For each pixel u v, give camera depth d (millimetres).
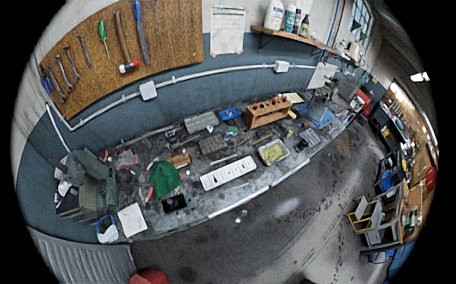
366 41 856
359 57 961
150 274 685
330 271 770
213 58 659
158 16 323
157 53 468
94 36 214
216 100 936
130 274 678
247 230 1237
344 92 1322
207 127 803
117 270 560
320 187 1512
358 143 2047
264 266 982
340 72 1358
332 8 426
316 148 793
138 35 349
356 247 862
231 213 1347
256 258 1046
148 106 705
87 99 400
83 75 304
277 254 1057
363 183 1486
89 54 259
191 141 785
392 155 1897
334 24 596
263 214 1341
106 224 442
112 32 262
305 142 723
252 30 581
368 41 851
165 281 740
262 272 939
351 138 2116
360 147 1982
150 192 575
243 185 638
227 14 456
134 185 601
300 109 1018
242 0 398
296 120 942
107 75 398
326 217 1256
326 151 1876
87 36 186
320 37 731
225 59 695
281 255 1045
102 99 489
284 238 1163
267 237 1184
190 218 537
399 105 1340
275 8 386
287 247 1095
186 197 587
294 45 760
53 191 337
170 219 525
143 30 333
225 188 631
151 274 693
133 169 654
